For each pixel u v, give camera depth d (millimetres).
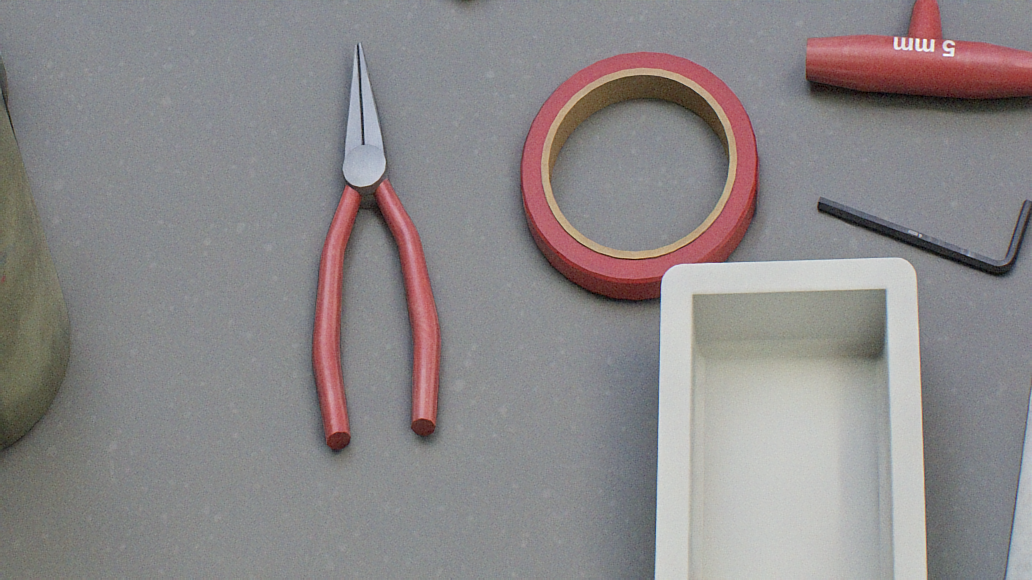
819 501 989
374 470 1046
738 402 1019
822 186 1082
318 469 1051
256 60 1170
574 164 1110
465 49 1154
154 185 1142
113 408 1083
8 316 1042
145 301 1110
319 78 1159
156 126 1160
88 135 1164
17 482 1071
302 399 1070
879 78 1090
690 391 991
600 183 1103
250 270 1109
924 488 998
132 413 1080
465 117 1134
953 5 1121
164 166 1147
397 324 1082
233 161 1142
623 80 1117
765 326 1022
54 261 1129
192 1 1195
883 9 1127
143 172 1147
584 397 1048
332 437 1048
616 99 1123
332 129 1142
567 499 1024
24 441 1082
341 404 1054
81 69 1185
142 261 1121
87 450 1074
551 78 1137
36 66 1190
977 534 983
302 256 1109
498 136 1125
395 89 1148
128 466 1067
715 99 1101
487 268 1089
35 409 1078
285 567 1029
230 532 1042
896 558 936
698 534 990
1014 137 1078
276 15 1182
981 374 1020
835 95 1106
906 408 969
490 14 1162
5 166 1017
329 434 1047
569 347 1062
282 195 1128
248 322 1095
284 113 1152
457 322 1078
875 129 1093
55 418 1085
